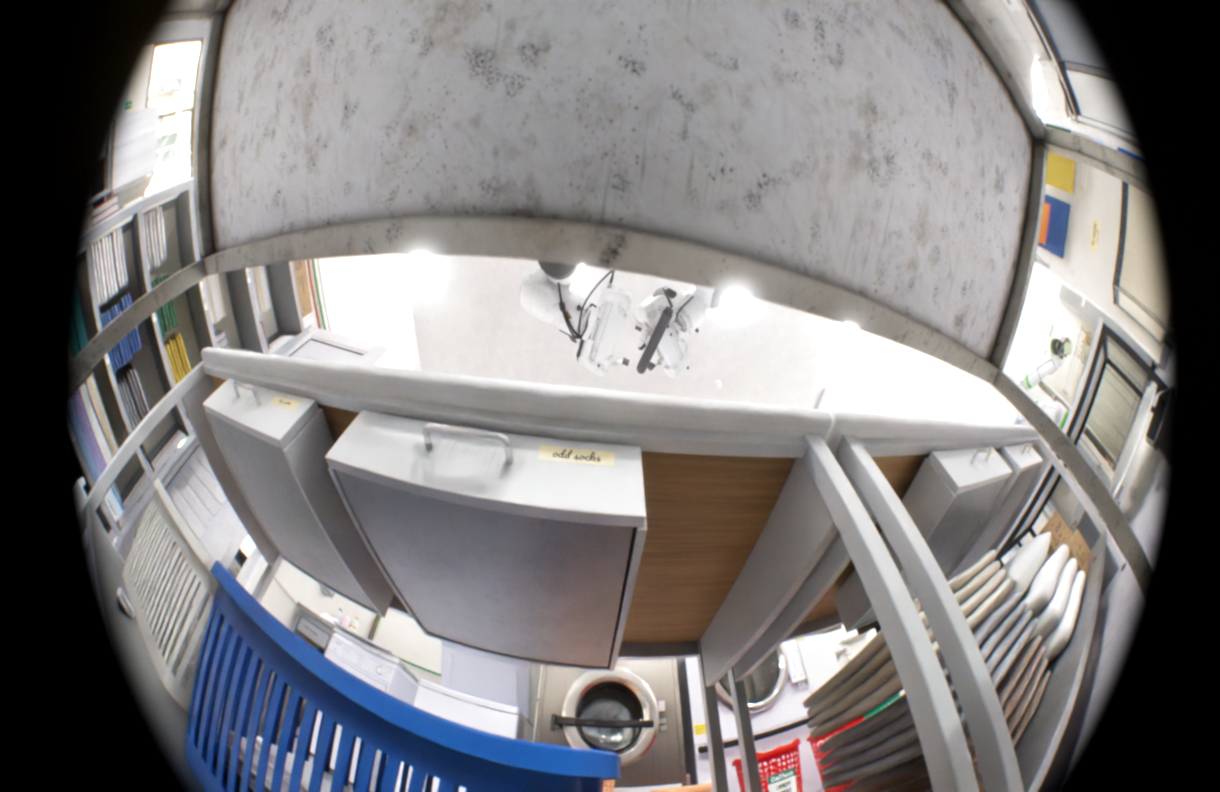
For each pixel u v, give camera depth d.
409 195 0.194
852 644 2.750
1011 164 0.134
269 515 0.421
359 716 0.141
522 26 0.147
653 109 0.178
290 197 0.172
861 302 0.211
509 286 3.315
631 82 0.170
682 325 0.852
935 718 0.111
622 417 0.442
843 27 0.132
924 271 0.216
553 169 0.196
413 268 3.099
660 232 0.216
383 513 0.357
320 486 0.398
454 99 0.166
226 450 0.337
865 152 0.178
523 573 0.399
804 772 1.077
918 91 0.140
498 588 0.422
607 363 0.807
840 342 3.621
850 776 0.264
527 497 0.341
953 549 0.525
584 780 0.167
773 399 3.988
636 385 3.871
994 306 0.222
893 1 0.104
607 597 0.425
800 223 0.209
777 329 3.558
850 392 3.965
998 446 0.513
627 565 0.413
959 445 0.484
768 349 3.673
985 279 0.209
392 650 2.305
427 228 0.186
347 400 0.404
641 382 3.854
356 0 0.104
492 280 3.277
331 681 0.143
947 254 0.205
